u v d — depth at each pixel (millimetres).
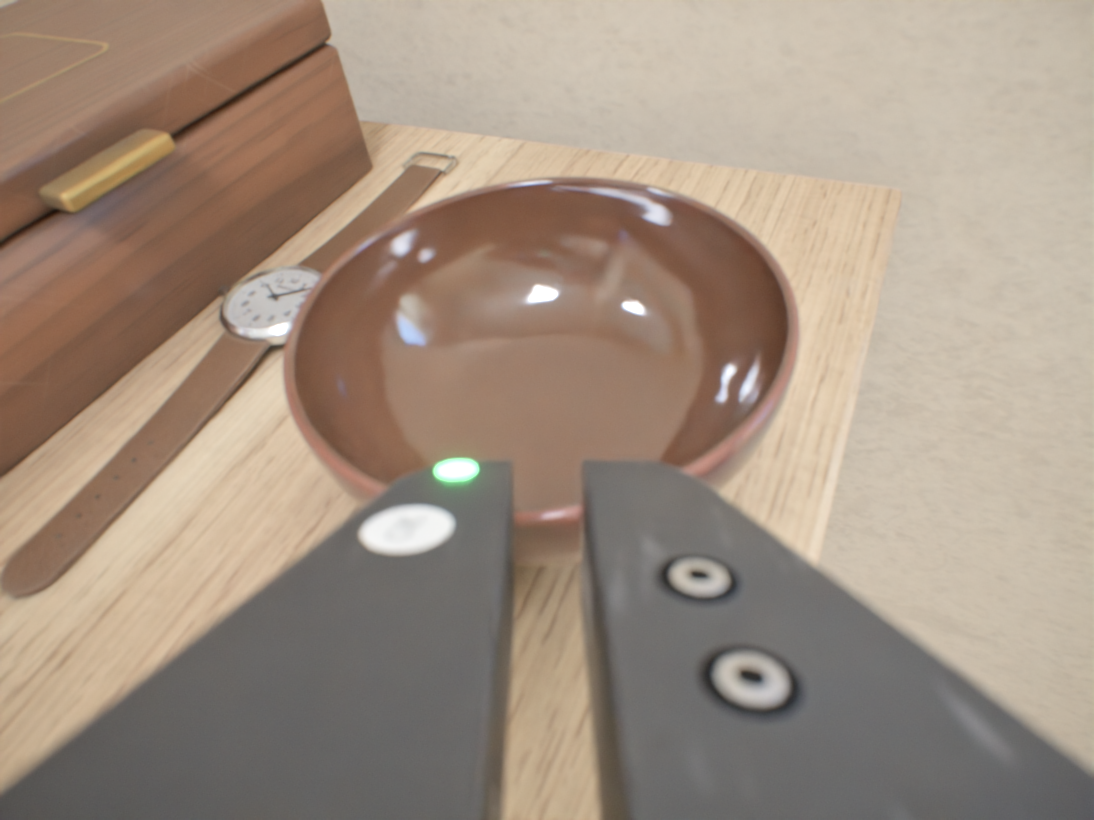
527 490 177
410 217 196
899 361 360
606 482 92
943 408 370
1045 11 236
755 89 294
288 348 161
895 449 404
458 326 211
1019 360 332
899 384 371
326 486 196
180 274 244
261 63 250
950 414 370
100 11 277
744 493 181
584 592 92
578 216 207
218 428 216
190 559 184
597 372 203
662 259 201
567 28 310
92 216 212
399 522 82
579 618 162
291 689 56
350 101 293
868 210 260
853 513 459
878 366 368
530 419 194
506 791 139
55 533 191
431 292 208
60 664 167
